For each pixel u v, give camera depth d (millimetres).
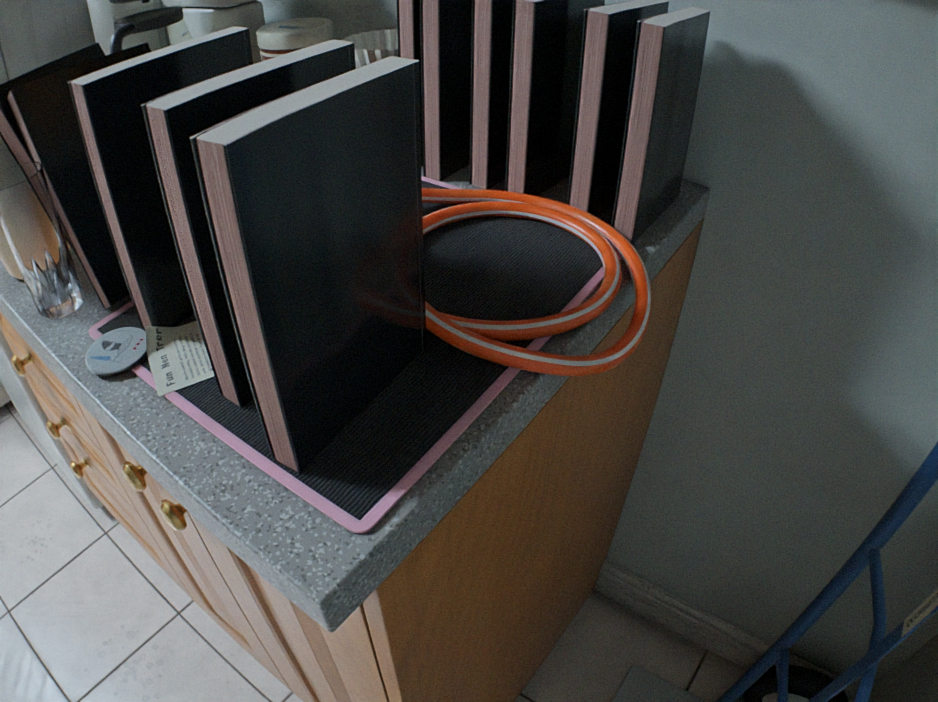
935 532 719
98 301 520
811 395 756
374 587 359
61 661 1072
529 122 594
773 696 971
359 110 311
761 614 1021
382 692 525
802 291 696
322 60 360
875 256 616
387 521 357
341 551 340
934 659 748
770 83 596
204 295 363
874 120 545
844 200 609
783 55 571
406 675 479
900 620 826
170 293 472
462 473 400
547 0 532
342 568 331
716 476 928
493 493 466
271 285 301
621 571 1196
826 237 644
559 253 574
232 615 832
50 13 855
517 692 1052
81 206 476
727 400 846
